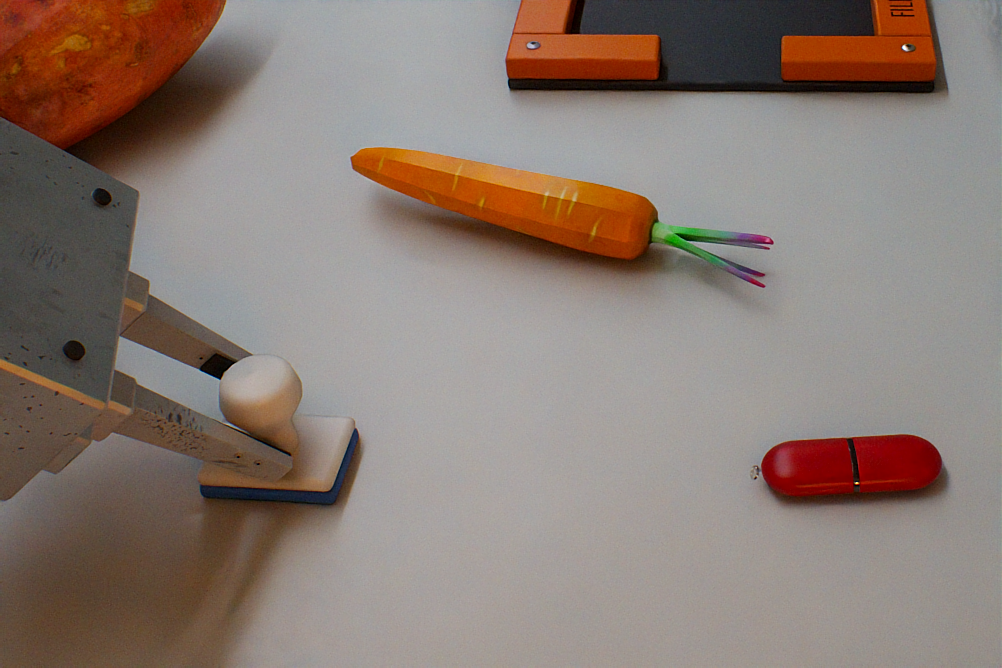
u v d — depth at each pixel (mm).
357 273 567
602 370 521
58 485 479
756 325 540
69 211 424
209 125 652
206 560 454
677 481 478
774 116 654
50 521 467
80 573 450
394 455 489
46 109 595
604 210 555
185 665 423
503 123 651
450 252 577
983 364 522
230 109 662
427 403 509
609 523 464
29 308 386
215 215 598
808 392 511
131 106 636
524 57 663
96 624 435
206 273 567
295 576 448
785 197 604
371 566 451
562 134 643
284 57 699
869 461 470
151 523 466
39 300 391
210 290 559
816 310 547
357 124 651
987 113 654
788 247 577
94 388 385
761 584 444
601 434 496
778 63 680
